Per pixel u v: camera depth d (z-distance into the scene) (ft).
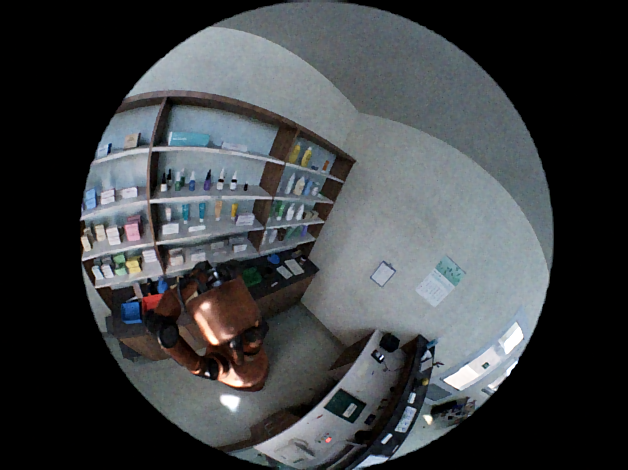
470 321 2.256
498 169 1.202
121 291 0.978
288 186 3.470
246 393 2.497
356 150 4.238
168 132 1.086
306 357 4.740
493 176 1.587
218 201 2.583
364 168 4.198
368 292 4.654
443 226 2.979
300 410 2.505
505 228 1.545
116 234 0.705
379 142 3.708
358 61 1.248
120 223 0.911
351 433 0.938
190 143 1.303
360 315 4.928
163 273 1.777
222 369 1.207
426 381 1.629
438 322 3.062
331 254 5.439
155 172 1.223
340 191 4.862
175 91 0.468
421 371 2.074
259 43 0.752
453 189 2.628
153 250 1.692
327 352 5.239
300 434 0.869
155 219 1.509
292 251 6.023
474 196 2.219
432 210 3.134
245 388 1.271
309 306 6.608
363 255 4.646
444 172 2.701
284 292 4.817
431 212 3.160
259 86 1.682
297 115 2.744
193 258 2.434
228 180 2.656
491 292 1.852
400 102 2.095
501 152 0.753
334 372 4.019
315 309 6.381
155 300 1.755
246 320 0.746
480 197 2.085
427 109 1.714
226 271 1.694
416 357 2.529
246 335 1.771
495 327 1.380
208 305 0.614
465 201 2.441
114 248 0.652
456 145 2.113
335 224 5.168
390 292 4.154
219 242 3.052
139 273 1.313
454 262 2.817
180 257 2.138
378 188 4.040
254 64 1.190
